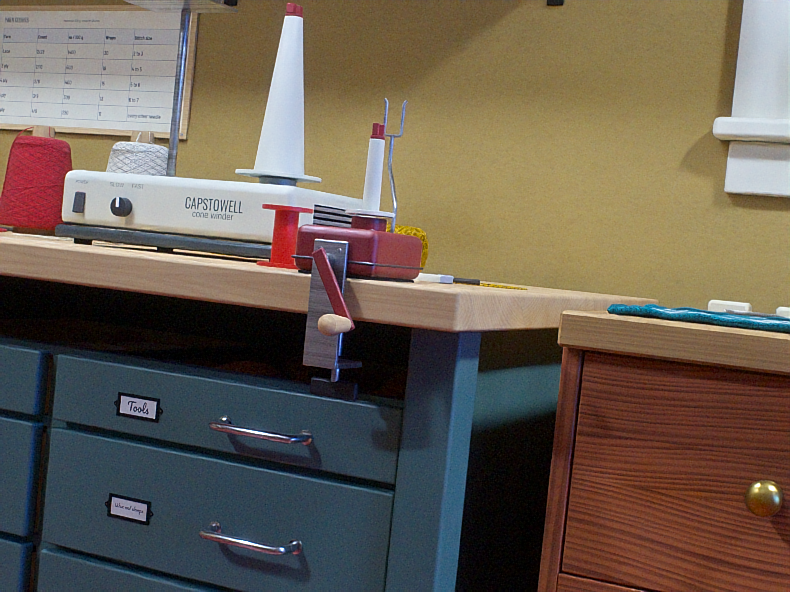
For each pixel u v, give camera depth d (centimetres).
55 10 207.2
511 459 123.8
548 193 169.1
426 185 177.2
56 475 123.8
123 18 200.8
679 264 161.0
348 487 109.2
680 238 161.0
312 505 110.7
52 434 124.1
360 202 140.1
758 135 153.5
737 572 98.9
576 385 105.0
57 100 206.7
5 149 212.7
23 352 125.9
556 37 168.8
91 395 122.0
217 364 149.3
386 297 98.7
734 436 99.2
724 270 158.5
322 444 110.3
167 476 117.8
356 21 182.6
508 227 171.6
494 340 115.5
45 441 127.6
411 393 105.9
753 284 156.8
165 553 117.8
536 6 170.2
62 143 190.4
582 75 167.1
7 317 178.2
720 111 158.9
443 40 176.3
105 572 121.0
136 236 133.8
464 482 108.2
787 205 155.1
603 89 165.8
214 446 115.5
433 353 105.0
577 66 167.5
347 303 100.2
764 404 98.2
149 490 118.7
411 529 105.7
